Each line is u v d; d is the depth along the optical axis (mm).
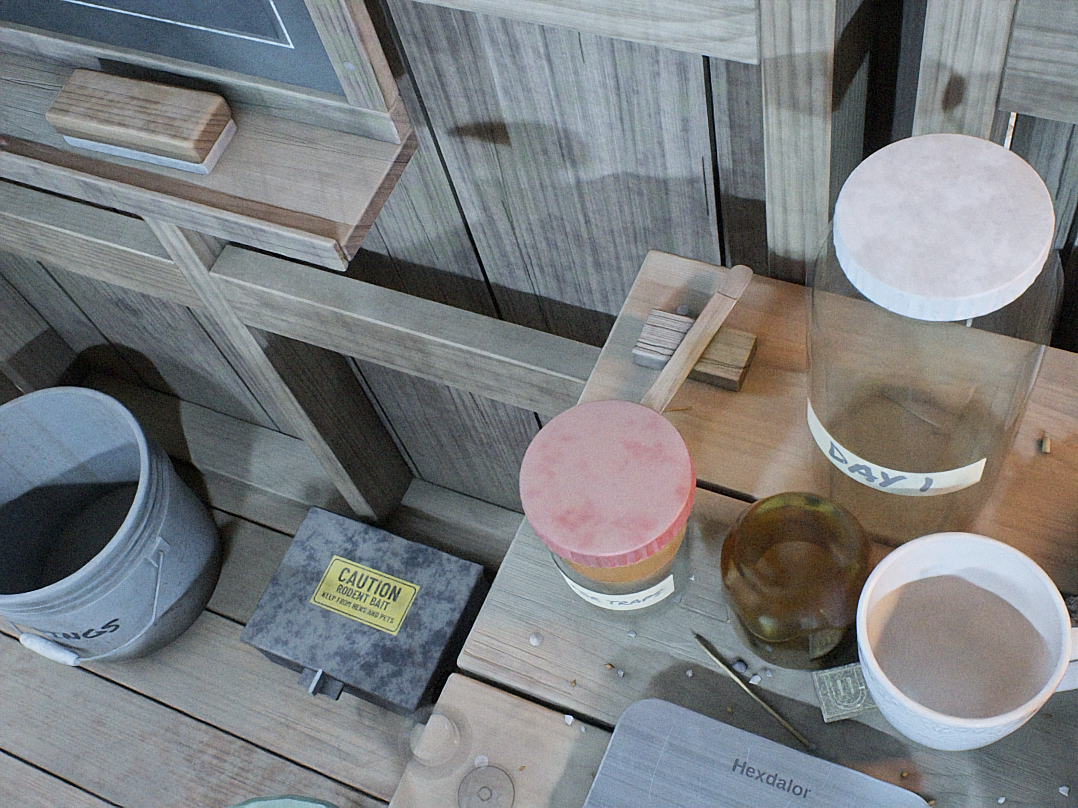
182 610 1717
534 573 739
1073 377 737
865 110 757
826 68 637
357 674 1572
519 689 709
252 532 1810
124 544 1546
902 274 514
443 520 1719
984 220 519
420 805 685
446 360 1146
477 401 1438
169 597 1677
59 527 1846
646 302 817
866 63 717
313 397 1449
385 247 1206
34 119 904
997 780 638
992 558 602
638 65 833
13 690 1756
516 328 1106
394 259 1219
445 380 1187
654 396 760
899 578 621
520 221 1063
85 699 1730
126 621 1646
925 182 534
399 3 881
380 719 1639
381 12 898
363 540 1662
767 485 739
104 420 1702
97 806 1651
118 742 1690
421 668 1560
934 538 599
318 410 1468
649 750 658
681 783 647
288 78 824
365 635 1595
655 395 760
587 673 704
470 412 1475
